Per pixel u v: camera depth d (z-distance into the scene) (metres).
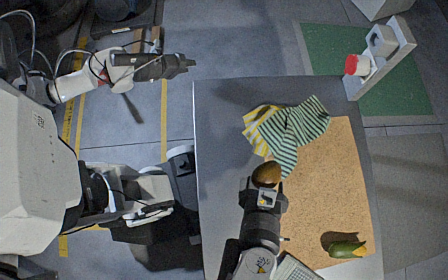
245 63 1.760
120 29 1.744
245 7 1.911
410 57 1.841
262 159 0.763
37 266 1.345
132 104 1.660
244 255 0.393
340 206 0.728
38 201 0.264
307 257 0.688
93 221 0.563
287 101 0.815
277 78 0.836
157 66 0.640
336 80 0.843
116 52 0.568
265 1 1.939
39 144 0.300
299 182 0.744
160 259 1.411
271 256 0.392
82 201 0.437
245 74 1.736
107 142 1.587
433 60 1.874
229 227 0.710
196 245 1.441
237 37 1.821
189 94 1.686
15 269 0.234
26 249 0.244
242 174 0.750
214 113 0.797
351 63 0.656
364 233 0.707
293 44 1.820
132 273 1.380
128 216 1.149
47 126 0.334
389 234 1.456
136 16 1.759
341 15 1.936
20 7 1.895
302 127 0.776
